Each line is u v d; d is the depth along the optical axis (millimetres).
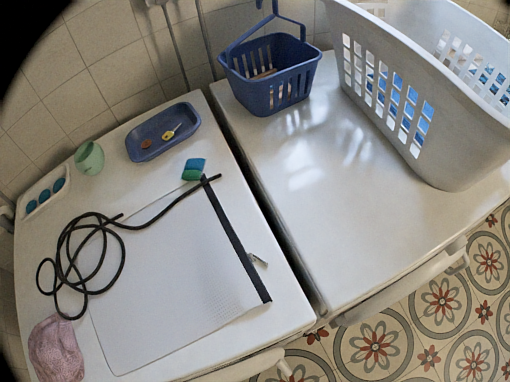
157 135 517
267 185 463
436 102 305
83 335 357
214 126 523
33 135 472
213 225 428
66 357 313
